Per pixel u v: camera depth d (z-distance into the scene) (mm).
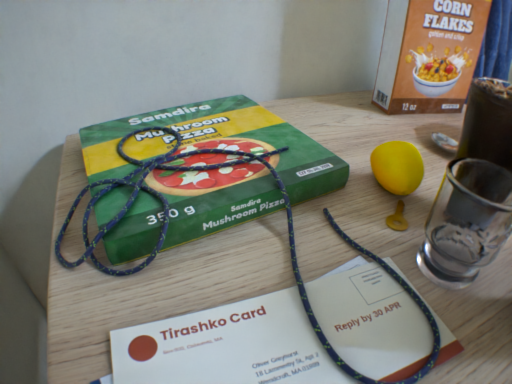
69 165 417
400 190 345
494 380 187
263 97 626
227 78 576
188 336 223
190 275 274
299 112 561
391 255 292
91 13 427
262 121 452
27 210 557
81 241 302
